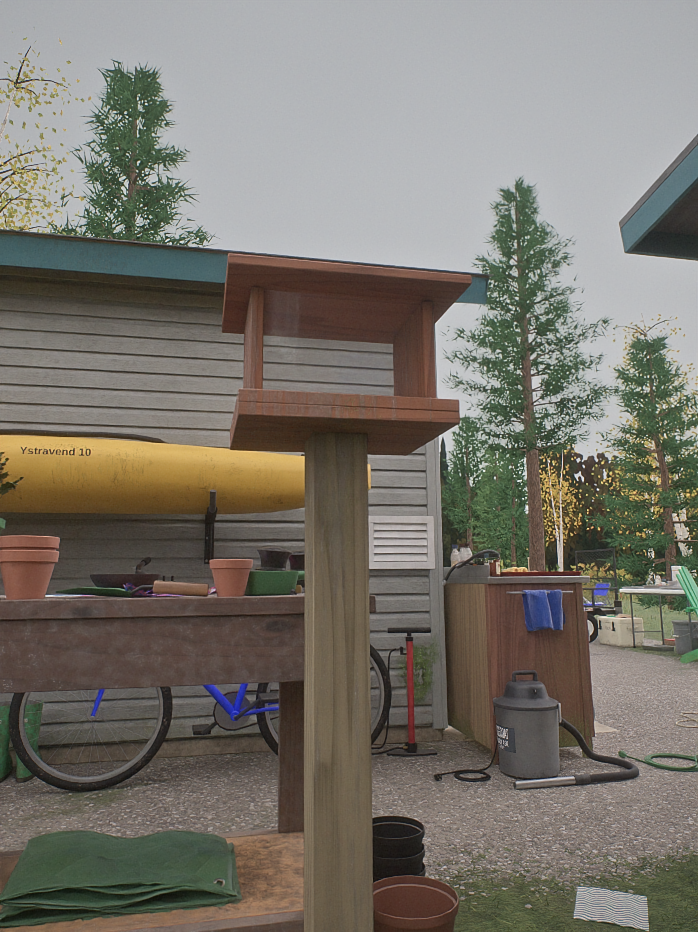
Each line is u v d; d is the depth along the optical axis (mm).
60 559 3500
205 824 2515
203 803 2752
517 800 2755
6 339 3608
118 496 2941
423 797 2803
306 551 1128
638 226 2801
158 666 1382
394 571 3854
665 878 2032
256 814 2617
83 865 1468
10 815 2630
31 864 1479
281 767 1858
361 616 1060
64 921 1363
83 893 1404
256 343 1049
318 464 1085
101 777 2935
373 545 3821
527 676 3391
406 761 3357
